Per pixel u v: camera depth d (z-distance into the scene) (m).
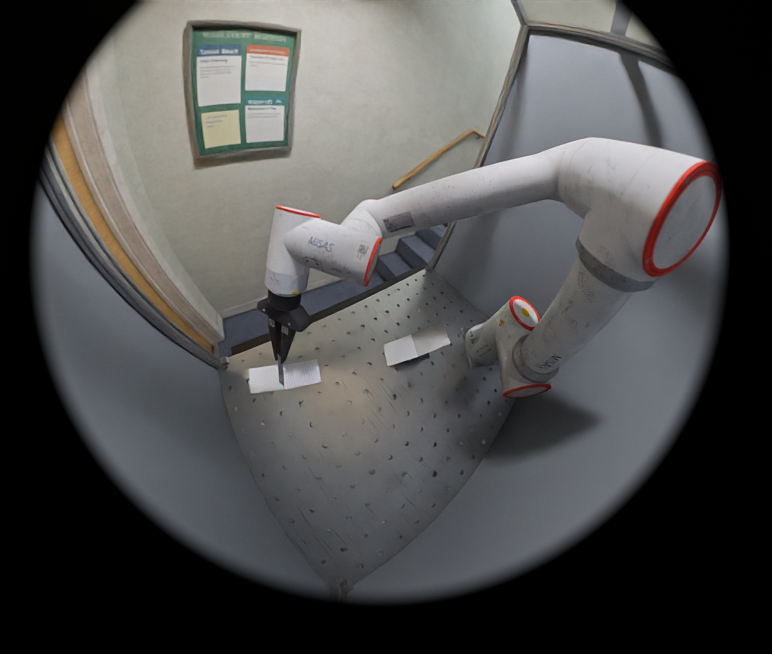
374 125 0.943
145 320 0.134
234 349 0.359
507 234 0.489
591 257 0.121
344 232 0.246
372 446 0.269
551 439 0.155
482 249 0.576
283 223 0.238
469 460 0.246
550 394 0.260
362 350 0.455
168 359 0.154
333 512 0.142
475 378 0.427
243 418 0.244
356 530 0.117
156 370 0.118
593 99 0.170
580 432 0.116
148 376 0.099
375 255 0.256
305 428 0.273
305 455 0.232
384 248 1.855
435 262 0.760
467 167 1.792
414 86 0.870
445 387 0.402
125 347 0.081
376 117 0.912
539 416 0.233
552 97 0.247
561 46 0.155
